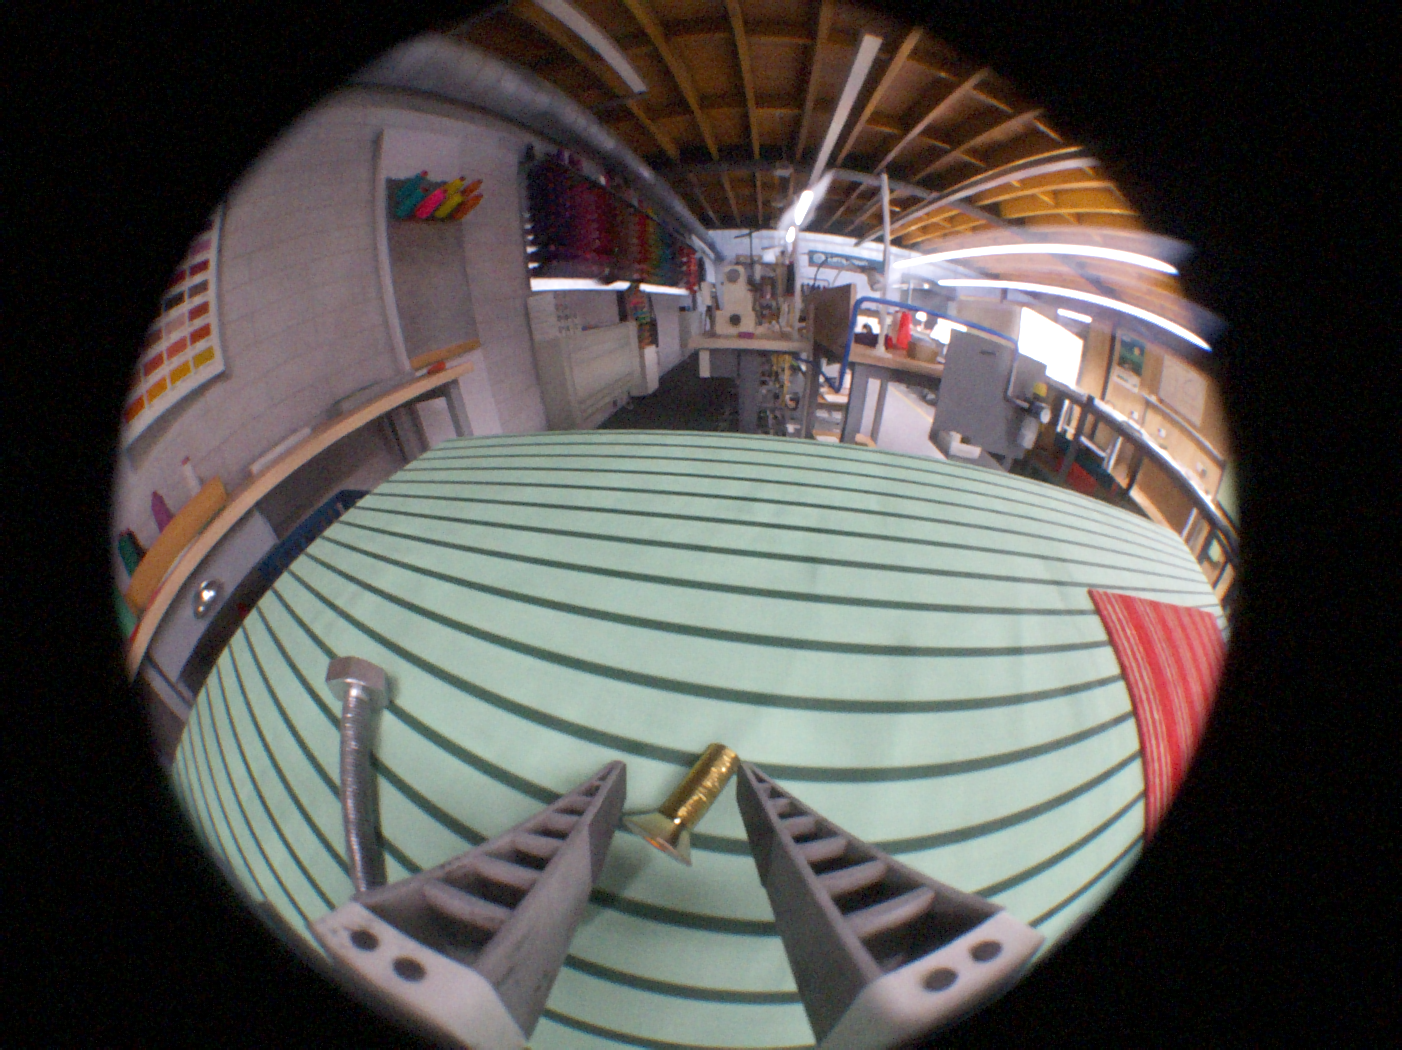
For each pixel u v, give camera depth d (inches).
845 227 143.61
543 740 5.24
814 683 5.89
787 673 6.15
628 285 100.25
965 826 2.88
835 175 68.28
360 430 32.12
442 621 7.51
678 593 8.07
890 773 4.18
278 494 21.01
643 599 7.98
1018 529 8.87
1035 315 61.53
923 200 66.98
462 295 40.91
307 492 25.34
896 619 6.81
